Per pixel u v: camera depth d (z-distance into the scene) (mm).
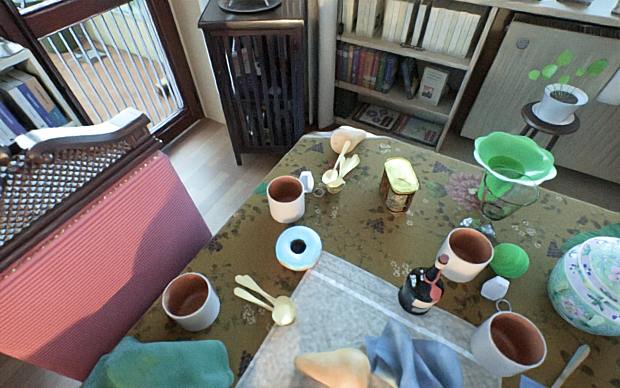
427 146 1968
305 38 1750
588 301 498
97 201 596
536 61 1413
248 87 1629
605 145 1499
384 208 737
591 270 501
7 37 1190
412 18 1590
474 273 579
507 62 1474
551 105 1235
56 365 606
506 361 457
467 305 589
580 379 509
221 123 2215
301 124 1695
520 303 589
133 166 639
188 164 1962
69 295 574
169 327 576
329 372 476
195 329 554
